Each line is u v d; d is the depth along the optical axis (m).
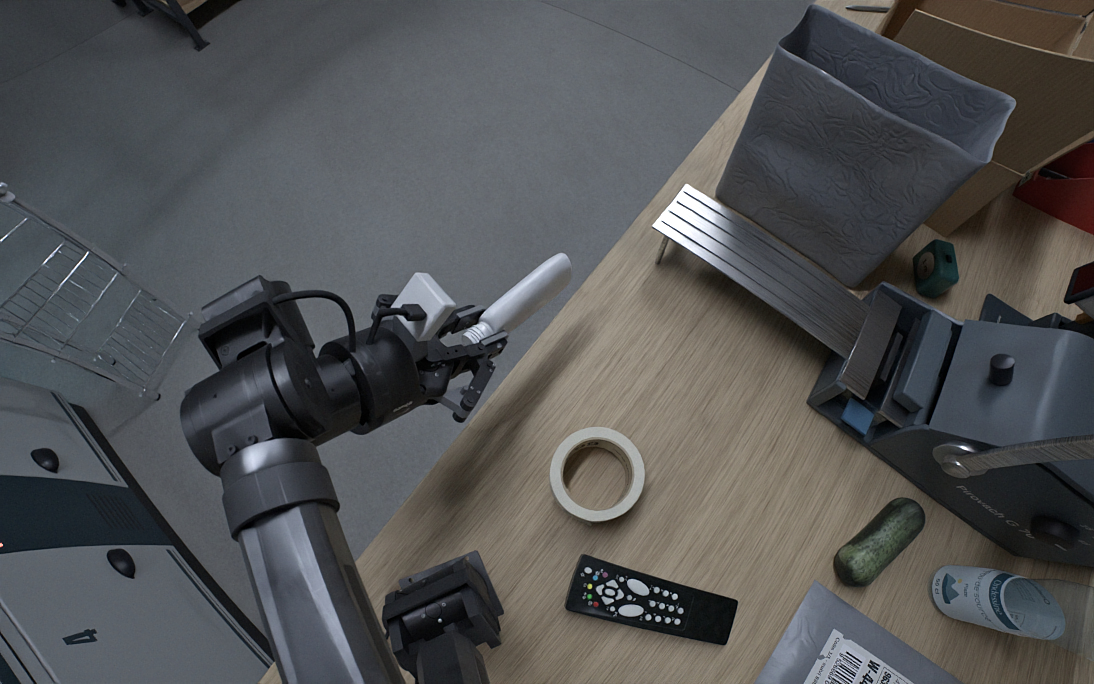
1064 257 0.707
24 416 1.200
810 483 0.588
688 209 0.636
